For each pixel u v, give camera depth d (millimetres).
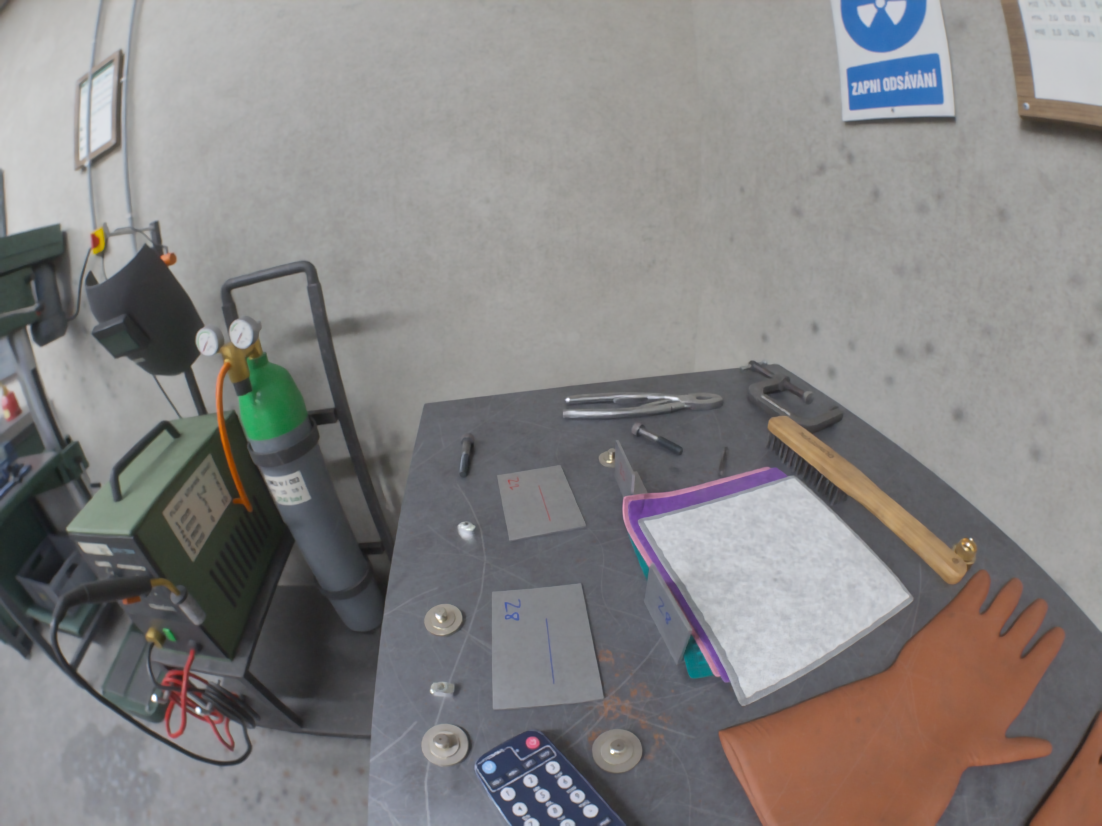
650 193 885
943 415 377
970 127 235
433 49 654
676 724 197
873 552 285
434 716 207
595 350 1039
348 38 597
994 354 290
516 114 758
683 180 881
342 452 1034
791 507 351
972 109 221
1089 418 167
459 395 1027
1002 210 236
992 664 150
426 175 786
